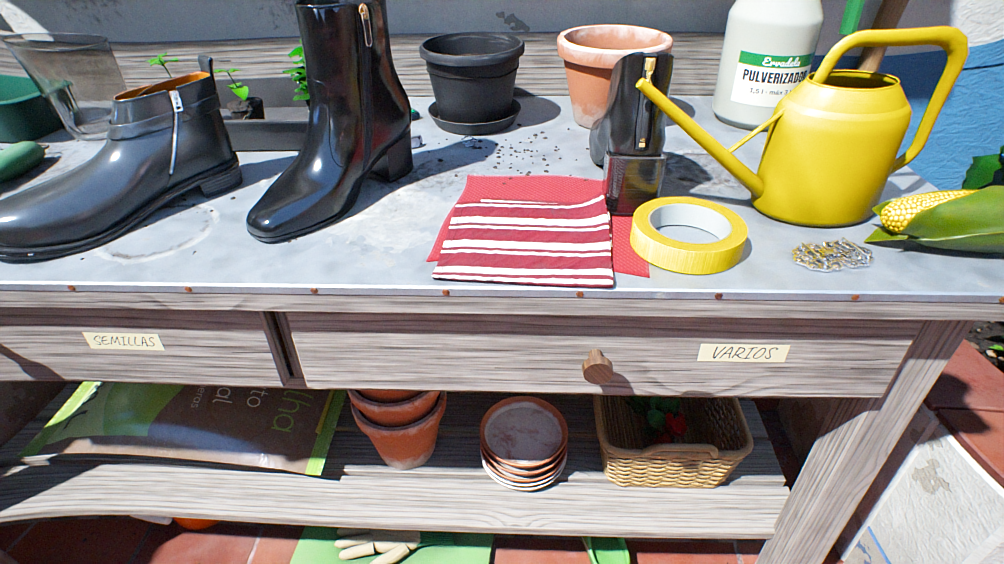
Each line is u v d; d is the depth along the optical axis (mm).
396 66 953
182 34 986
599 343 595
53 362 652
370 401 882
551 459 966
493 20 955
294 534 1214
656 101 545
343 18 568
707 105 919
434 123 878
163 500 965
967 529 843
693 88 952
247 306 561
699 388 626
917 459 923
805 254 562
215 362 638
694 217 606
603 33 863
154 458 1036
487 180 713
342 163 629
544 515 936
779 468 997
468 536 1183
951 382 924
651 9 933
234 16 965
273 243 604
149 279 555
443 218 640
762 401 1447
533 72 949
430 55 777
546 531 922
